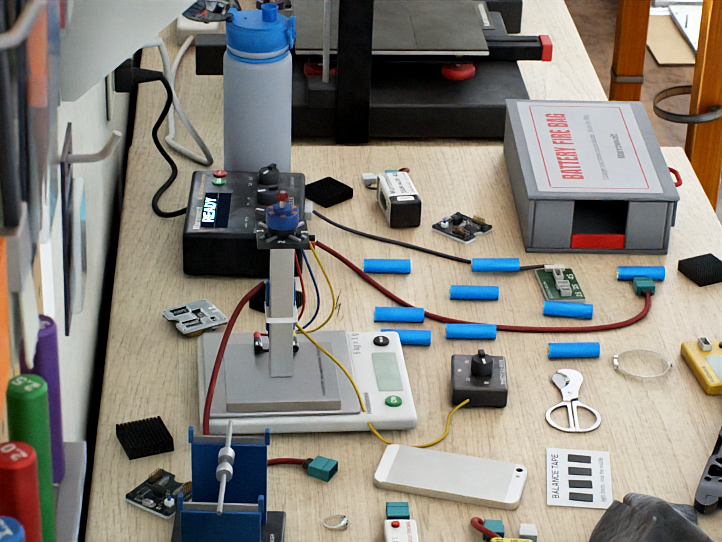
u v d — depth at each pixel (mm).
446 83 2312
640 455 1627
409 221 1987
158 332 1785
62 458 848
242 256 1866
